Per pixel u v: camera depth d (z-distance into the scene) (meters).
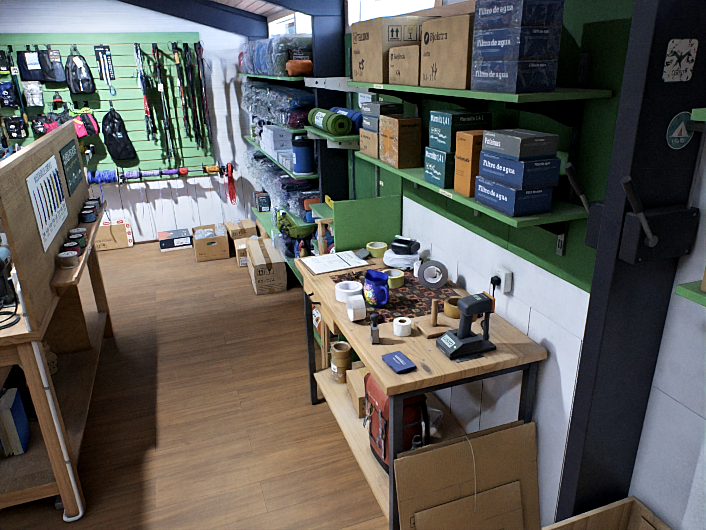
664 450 1.371
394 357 1.696
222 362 3.341
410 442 2.024
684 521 1.343
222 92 5.391
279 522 2.166
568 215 1.424
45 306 2.016
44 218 2.182
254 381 3.133
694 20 1.030
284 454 2.542
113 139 5.112
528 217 1.404
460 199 1.631
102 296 3.579
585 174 1.483
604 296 1.224
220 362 3.342
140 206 5.497
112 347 3.554
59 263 2.341
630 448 1.440
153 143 5.316
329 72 3.227
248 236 5.430
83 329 3.090
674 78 1.061
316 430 2.702
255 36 5.265
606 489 1.468
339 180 3.486
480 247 2.081
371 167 3.060
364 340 1.835
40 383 1.972
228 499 2.287
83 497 2.248
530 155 1.364
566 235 1.585
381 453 2.090
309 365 2.804
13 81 4.761
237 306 4.109
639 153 1.097
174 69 5.155
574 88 1.440
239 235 5.392
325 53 3.181
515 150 1.363
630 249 1.139
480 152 1.522
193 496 2.308
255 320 3.878
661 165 1.129
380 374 1.633
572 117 1.456
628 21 1.277
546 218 1.402
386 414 1.968
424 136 2.379
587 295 1.556
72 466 2.150
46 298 2.047
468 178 1.605
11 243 1.754
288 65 3.240
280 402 2.933
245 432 2.701
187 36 5.096
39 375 1.961
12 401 2.256
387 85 1.957
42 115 4.914
